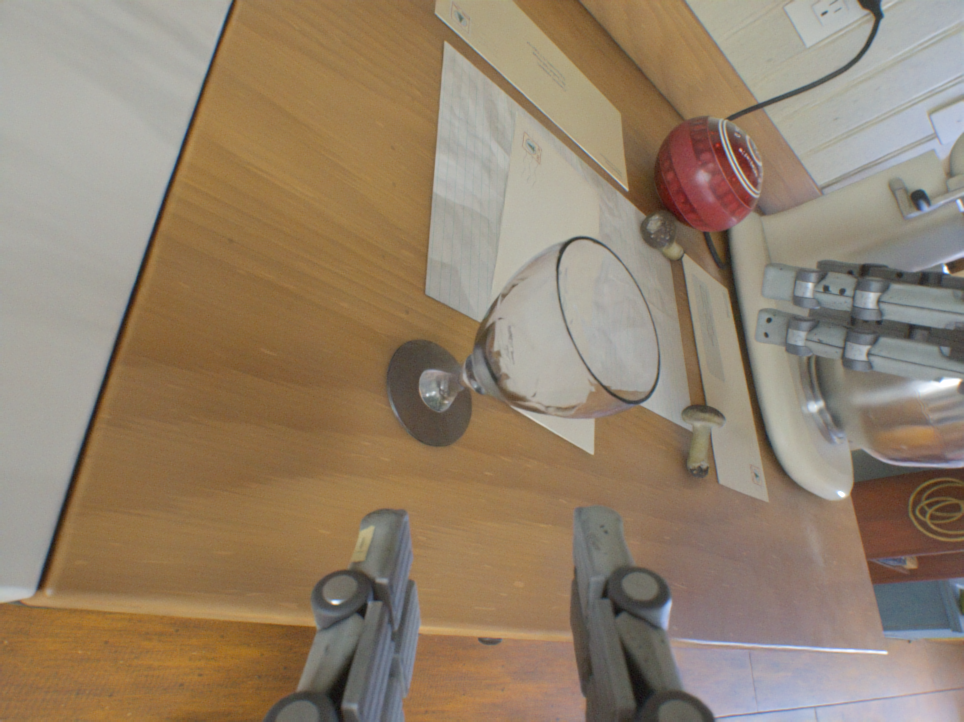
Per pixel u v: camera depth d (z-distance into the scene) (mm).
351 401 272
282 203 278
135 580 190
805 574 597
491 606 293
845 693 2960
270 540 226
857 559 735
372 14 373
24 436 181
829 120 793
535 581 320
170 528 203
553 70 535
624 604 142
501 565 306
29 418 183
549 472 357
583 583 159
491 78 454
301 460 245
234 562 214
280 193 279
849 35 683
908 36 681
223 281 245
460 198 376
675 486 461
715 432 540
